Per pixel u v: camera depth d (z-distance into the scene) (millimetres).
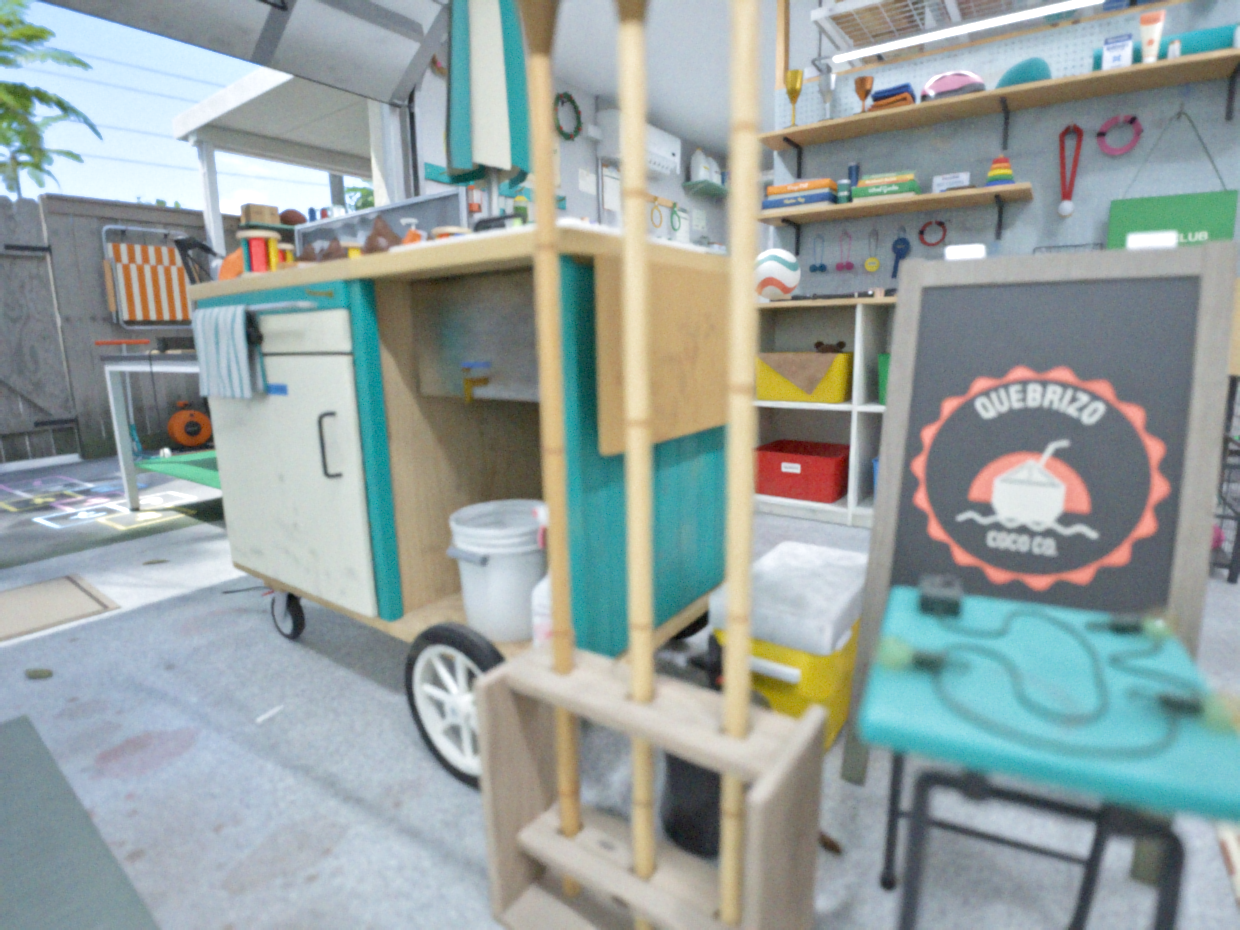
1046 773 452
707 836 920
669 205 5269
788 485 2742
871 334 2560
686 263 1104
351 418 1184
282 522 1409
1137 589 896
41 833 981
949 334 1066
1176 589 865
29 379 4158
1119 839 454
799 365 2600
